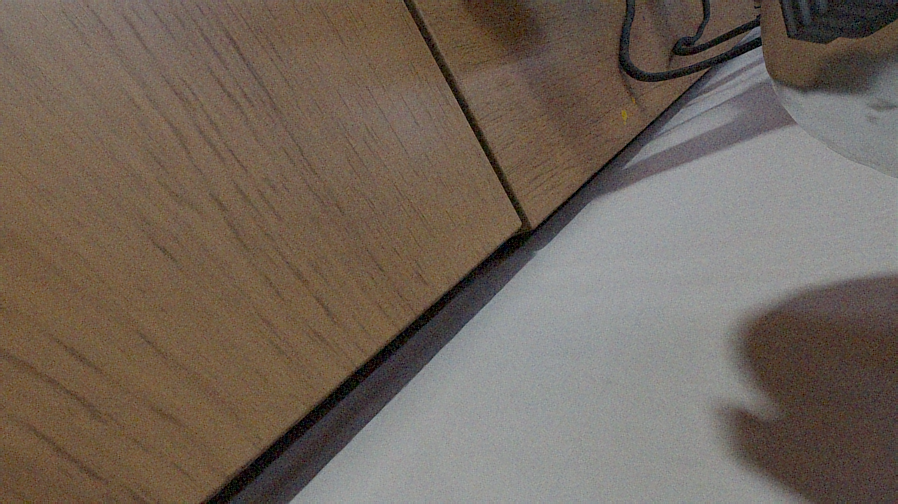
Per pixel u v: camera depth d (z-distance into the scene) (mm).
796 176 77
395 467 67
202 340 67
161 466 62
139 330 62
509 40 140
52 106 58
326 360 82
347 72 93
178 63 70
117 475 58
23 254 54
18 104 56
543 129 149
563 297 92
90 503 56
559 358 67
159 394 63
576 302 85
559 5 168
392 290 95
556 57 161
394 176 99
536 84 149
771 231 64
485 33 131
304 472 89
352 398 118
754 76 221
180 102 69
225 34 75
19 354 53
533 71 148
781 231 62
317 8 89
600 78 188
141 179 64
